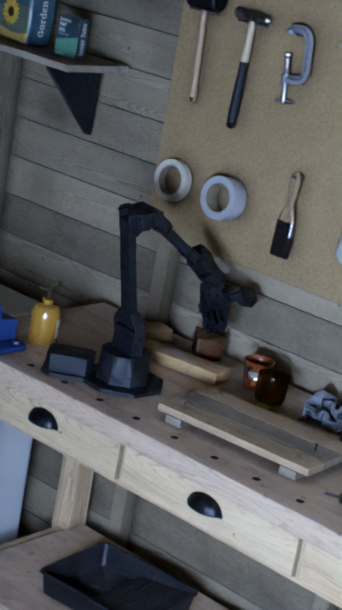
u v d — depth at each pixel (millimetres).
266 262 3678
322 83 3506
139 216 3304
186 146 3814
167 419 3284
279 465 3159
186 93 3794
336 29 3464
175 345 3833
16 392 3543
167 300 3979
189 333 3966
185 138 3813
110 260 4136
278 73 3590
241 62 3617
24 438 4200
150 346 3689
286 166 3604
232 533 3128
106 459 3361
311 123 3540
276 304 3755
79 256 4218
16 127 4335
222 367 3628
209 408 3315
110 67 3885
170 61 3906
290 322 3731
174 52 3893
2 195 4395
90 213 4169
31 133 4295
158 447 3170
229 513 3127
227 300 3610
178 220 3860
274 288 3754
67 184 4219
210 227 3789
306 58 3481
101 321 3922
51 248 4293
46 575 3719
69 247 4242
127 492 4127
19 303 4112
